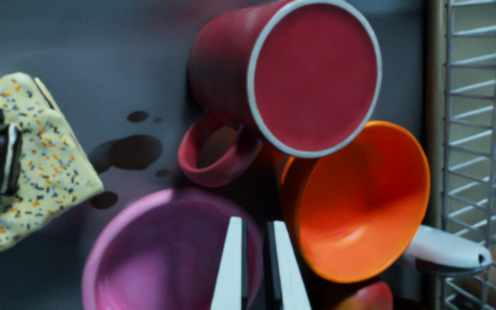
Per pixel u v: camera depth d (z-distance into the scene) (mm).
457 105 383
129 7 245
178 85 269
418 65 356
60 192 214
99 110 251
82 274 247
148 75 259
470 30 368
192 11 262
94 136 253
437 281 432
